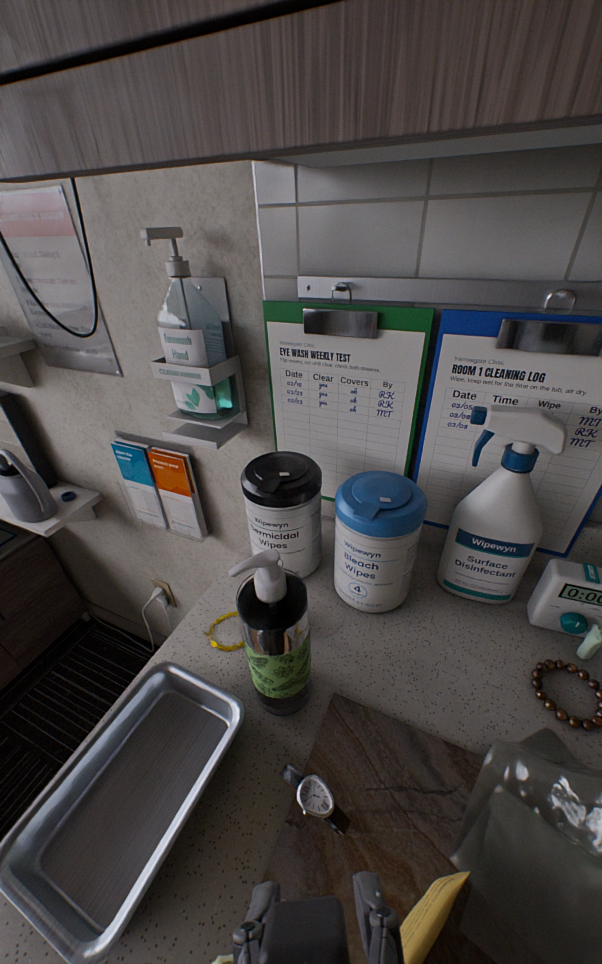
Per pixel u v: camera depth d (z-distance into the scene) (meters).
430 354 0.477
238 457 0.723
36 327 0.752
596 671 0.442
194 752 0.384
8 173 0.211
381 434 0.542
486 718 0.404
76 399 0.831
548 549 0.534
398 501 0.434
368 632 0.492
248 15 0.136
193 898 0.302
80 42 0.159
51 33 0.161
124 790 0.360
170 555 1.048
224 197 0.475
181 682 0.422
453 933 0.281
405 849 0.319
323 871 0.310
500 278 0.405
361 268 0.455
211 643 0.486
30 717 1.280
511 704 0.415
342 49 0.129
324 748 0.382
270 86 0.143
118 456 0.835
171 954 0.279
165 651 0.478
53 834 0.334
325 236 0.452
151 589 1.227
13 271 0.693
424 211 0.400
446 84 0.124
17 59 0.173
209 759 0.378
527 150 0.345
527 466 0.407
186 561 1.030
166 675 0.426
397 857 0.315
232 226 0.491
